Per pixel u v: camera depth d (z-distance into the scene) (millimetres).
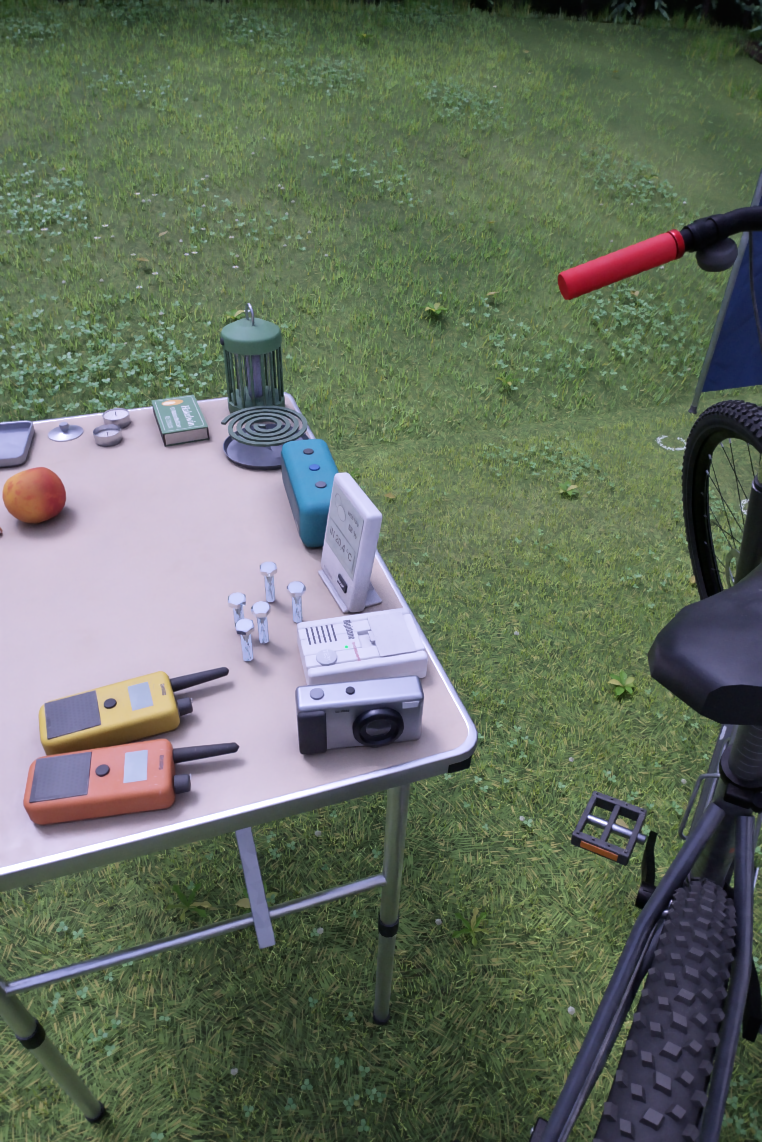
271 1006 1104
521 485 2316
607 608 1864
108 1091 1003
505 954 1178
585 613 1846
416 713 621
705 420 1388
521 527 2109
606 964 1168
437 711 675
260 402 1101
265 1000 1110
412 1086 1024
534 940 1197
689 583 1951
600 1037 638
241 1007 1101
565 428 2633
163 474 981
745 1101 1014
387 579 822
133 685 649
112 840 560
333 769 621
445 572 1957
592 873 1294
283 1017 1092
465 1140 974
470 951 1180
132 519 897
